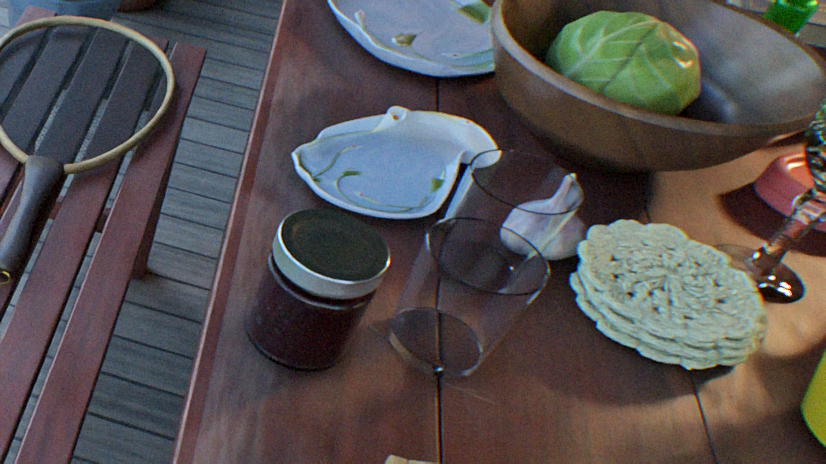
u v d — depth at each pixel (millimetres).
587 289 769
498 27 892
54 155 1343
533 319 771
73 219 1249
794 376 757
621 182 916
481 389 712
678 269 773
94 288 1161
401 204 849
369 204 845
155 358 1698
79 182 1305
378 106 972
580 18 992
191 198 2033
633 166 864
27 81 1450
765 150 975
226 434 656
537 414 701
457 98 996
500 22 896
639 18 901
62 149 1355
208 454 643
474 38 1071
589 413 707
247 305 748
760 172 947
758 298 754
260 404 678
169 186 2055
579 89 825
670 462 684
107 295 1155
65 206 1266
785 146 982
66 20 1578
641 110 807
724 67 950
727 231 877
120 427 1581
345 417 679
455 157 909
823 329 798
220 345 715
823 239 881
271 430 663
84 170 1310
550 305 785
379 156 898
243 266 780
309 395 689
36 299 1137
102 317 1128
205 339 718
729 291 761
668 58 879
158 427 1590
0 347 1077
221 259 785
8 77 1471
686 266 775
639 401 721
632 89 882
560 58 918
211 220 1988
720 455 694
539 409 705
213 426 660
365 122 916
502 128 964
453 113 975
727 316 743
